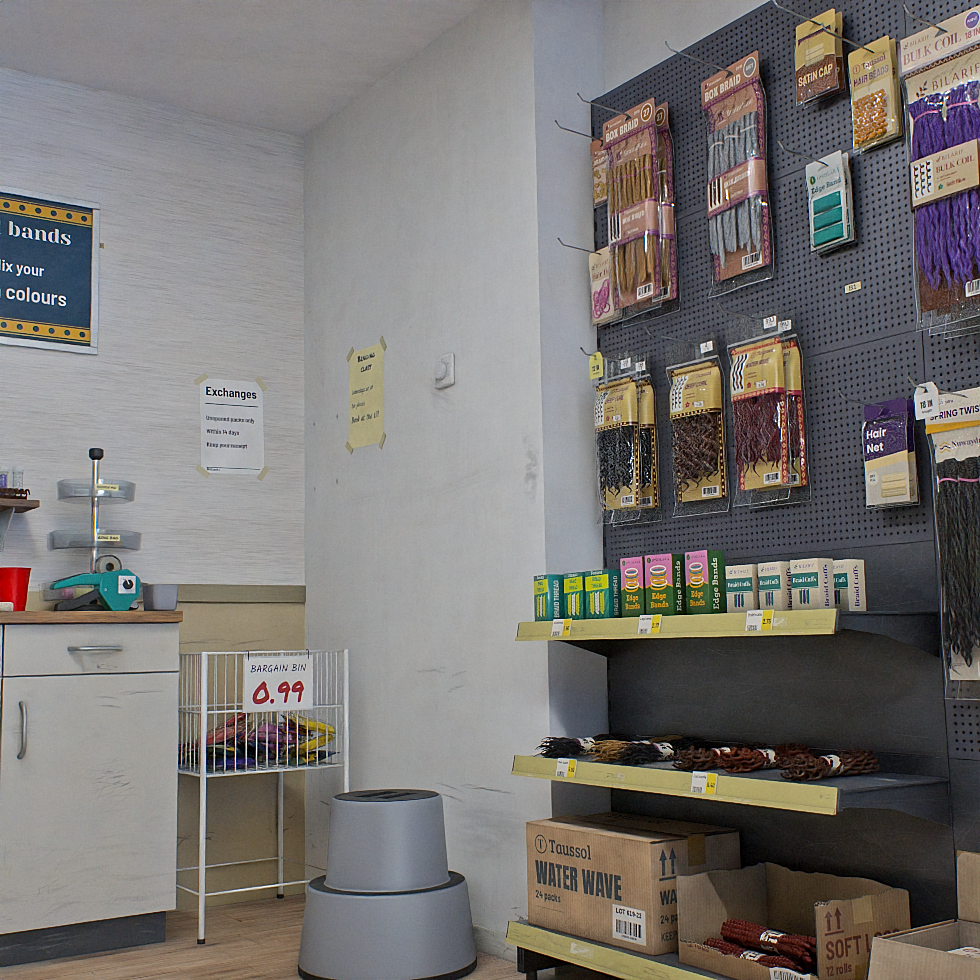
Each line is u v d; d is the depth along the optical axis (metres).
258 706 3.504
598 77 3.347
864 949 2.257
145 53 3.686
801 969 2.293
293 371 4.183
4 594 3.350
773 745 2.762
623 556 3.099
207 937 3.423
